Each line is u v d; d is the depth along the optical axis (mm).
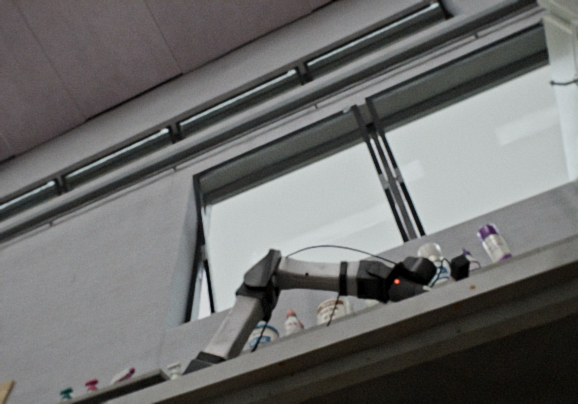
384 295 1114
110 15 4302
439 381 729
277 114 2985
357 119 2544
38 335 2361
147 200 2926
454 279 1081
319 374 682
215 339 1029
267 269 1140
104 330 2170
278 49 3897
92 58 4451
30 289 2733
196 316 2226
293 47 3786
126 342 2045
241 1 4205
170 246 2447
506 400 764
